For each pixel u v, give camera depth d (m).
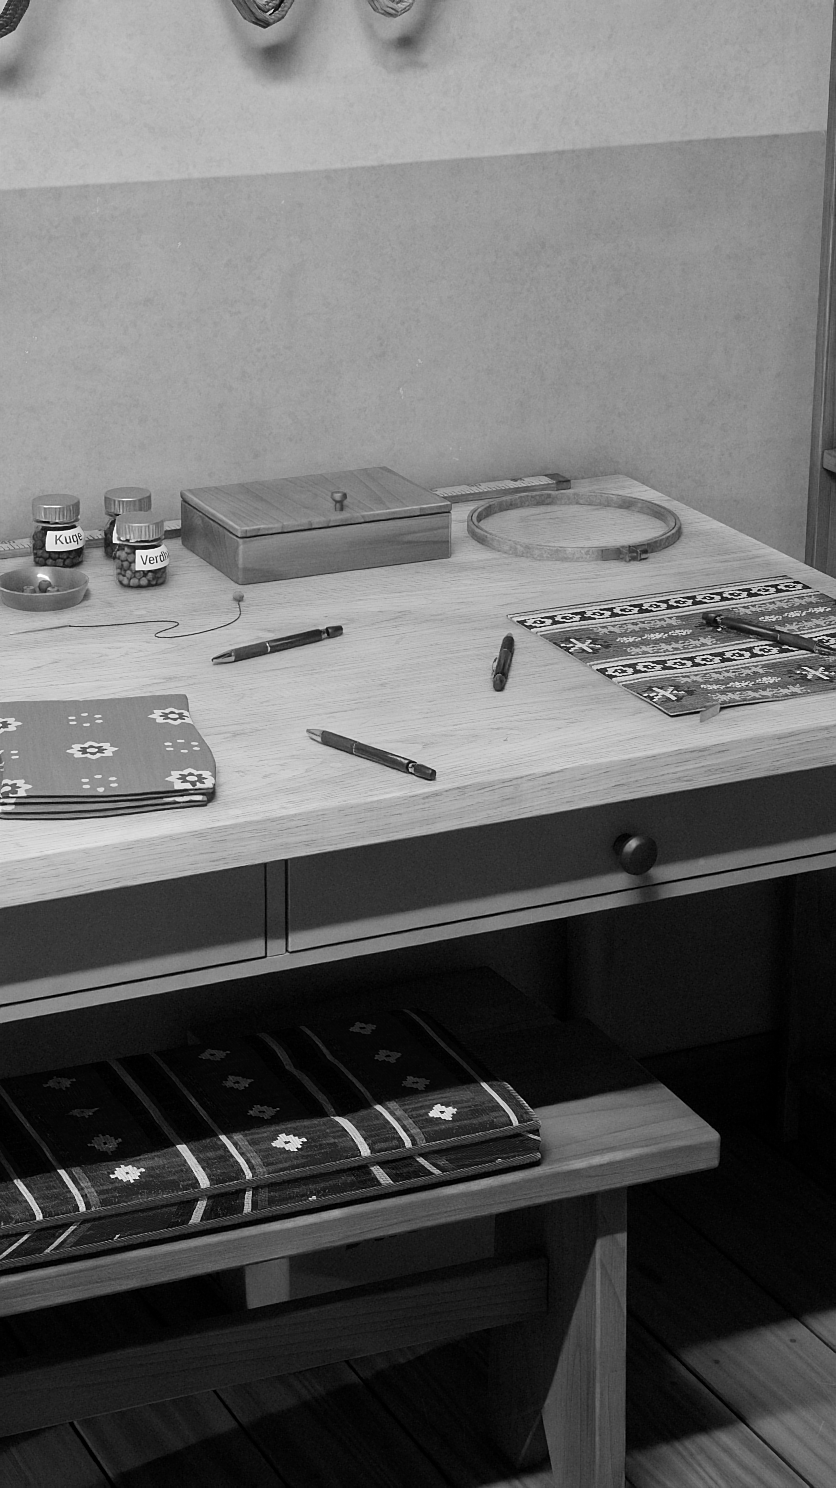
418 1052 2.708
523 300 3.145
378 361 3.095
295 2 2.936
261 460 3.072
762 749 2.515
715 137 3.183
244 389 3.040
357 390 3.095
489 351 3.146
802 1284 3.263
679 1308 3.216
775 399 3.316
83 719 2.467
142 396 2.996
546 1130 2.677
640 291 3.202
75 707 2.495
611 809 2.516
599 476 3.251
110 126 2.896
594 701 2.580
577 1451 2.793
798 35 3.187
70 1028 3.183
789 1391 3.068
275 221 2.998
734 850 2.583
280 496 2.963
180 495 2.983
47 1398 2.623
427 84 3.022
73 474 2.991
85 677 2.628
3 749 2.405
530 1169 2.610
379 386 3.104
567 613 2.793
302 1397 3.052
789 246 3.263
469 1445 2.973
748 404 3.303
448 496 3.141
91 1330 3.167
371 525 2.916
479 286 3.118
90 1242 2.458
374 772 2.419
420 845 2.446
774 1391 3.068
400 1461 2.948
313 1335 2.714
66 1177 2.484
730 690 2.594
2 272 2.896
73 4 2.843
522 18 3.044
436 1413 3.025
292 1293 3.058
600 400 3.222
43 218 2.896
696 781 2.497
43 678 2.625
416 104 3.024
